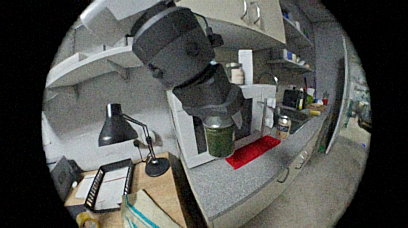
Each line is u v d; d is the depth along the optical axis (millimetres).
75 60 188
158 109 639
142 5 54
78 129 416
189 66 99
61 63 145
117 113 255
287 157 345
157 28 67
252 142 469
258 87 368
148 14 63
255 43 589
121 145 591
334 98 1395
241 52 417
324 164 1027
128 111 558
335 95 1357
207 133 206
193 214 851
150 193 415
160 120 666
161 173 528
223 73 135
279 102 1190
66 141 370
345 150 1035
